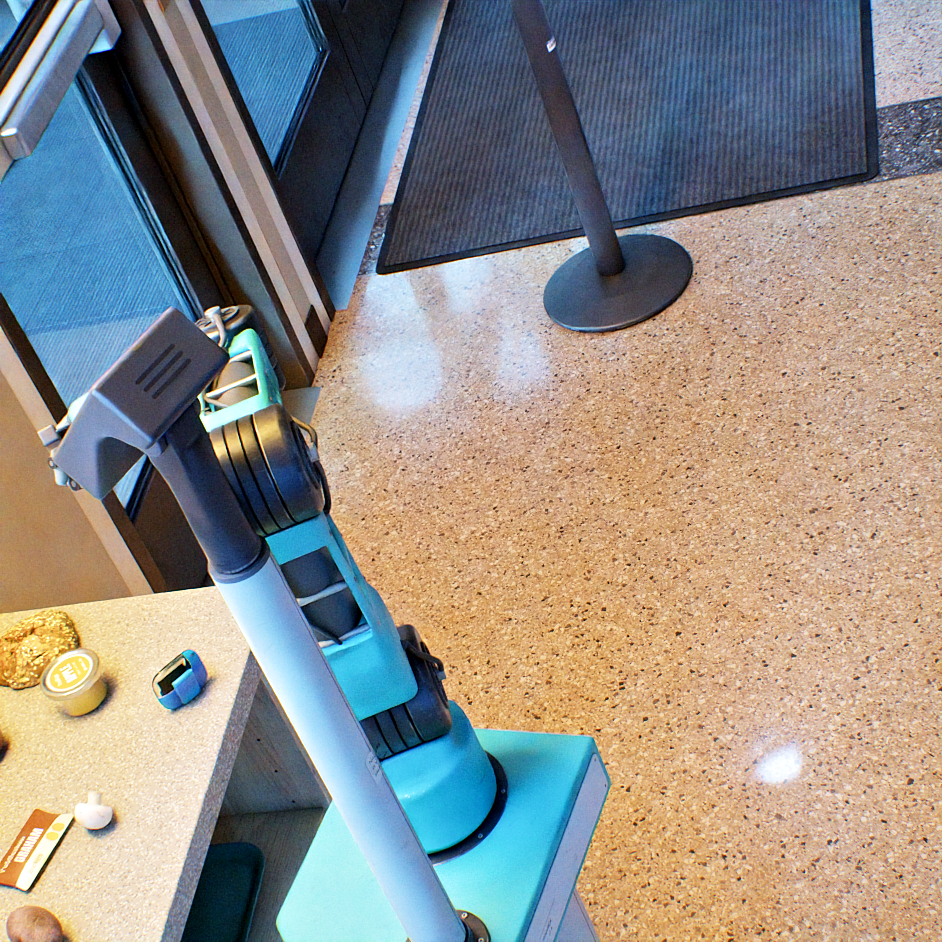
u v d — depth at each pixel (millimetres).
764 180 4352
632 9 5162
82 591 3259
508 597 3603
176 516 3832
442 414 4095
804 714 3164
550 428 3941
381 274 4585
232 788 2626
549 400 4012
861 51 4632
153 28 3801
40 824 2173
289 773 2585
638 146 4633
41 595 3134
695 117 4649
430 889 1798
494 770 2037
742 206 4316
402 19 5570
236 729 2239
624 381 3979
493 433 3989
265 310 4194
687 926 2927
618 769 3203
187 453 1460
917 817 2941
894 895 2851
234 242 4083
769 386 3818
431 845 1963
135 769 2210
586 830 2011
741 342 3951
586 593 3543
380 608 1802
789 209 4250
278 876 2554
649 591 3494
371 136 5104
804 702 3183
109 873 2100
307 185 4727
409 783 1925
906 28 4659
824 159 4338
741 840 3015
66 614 2436
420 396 4169
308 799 2617
